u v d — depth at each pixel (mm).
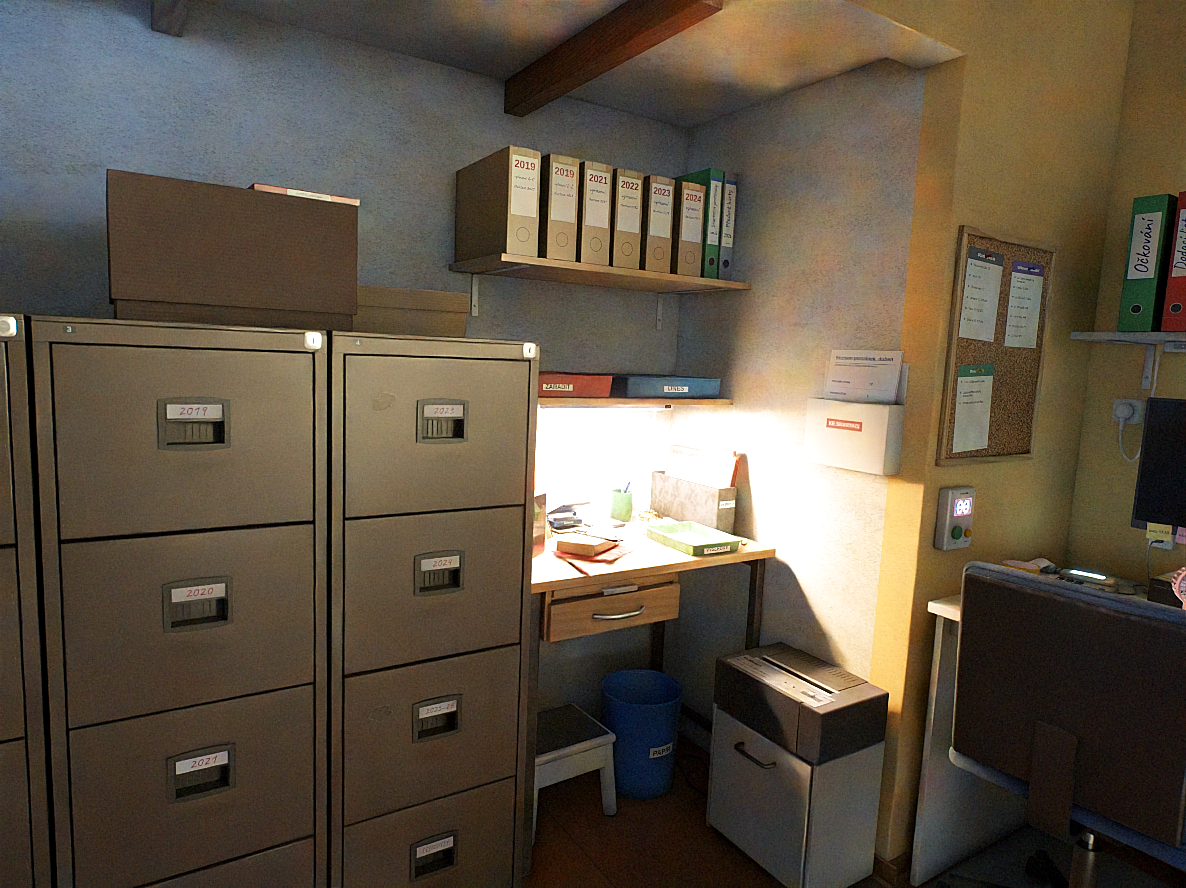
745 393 2257
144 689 1207
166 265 1183
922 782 1830
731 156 2280
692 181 2203
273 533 1284
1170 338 1724
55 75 1556
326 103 1844
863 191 1881
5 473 1079
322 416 1307
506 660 1569
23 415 1081
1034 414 1960
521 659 1591
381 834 1467
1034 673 1433
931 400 1739
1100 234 2057
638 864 1894
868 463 1815
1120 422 2001
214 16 1695
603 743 2046
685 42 1780
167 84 1663
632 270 1982
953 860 1938
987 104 1706
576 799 2158
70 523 1129
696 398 2234
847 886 1822
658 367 2499
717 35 1734
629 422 2463
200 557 1228
